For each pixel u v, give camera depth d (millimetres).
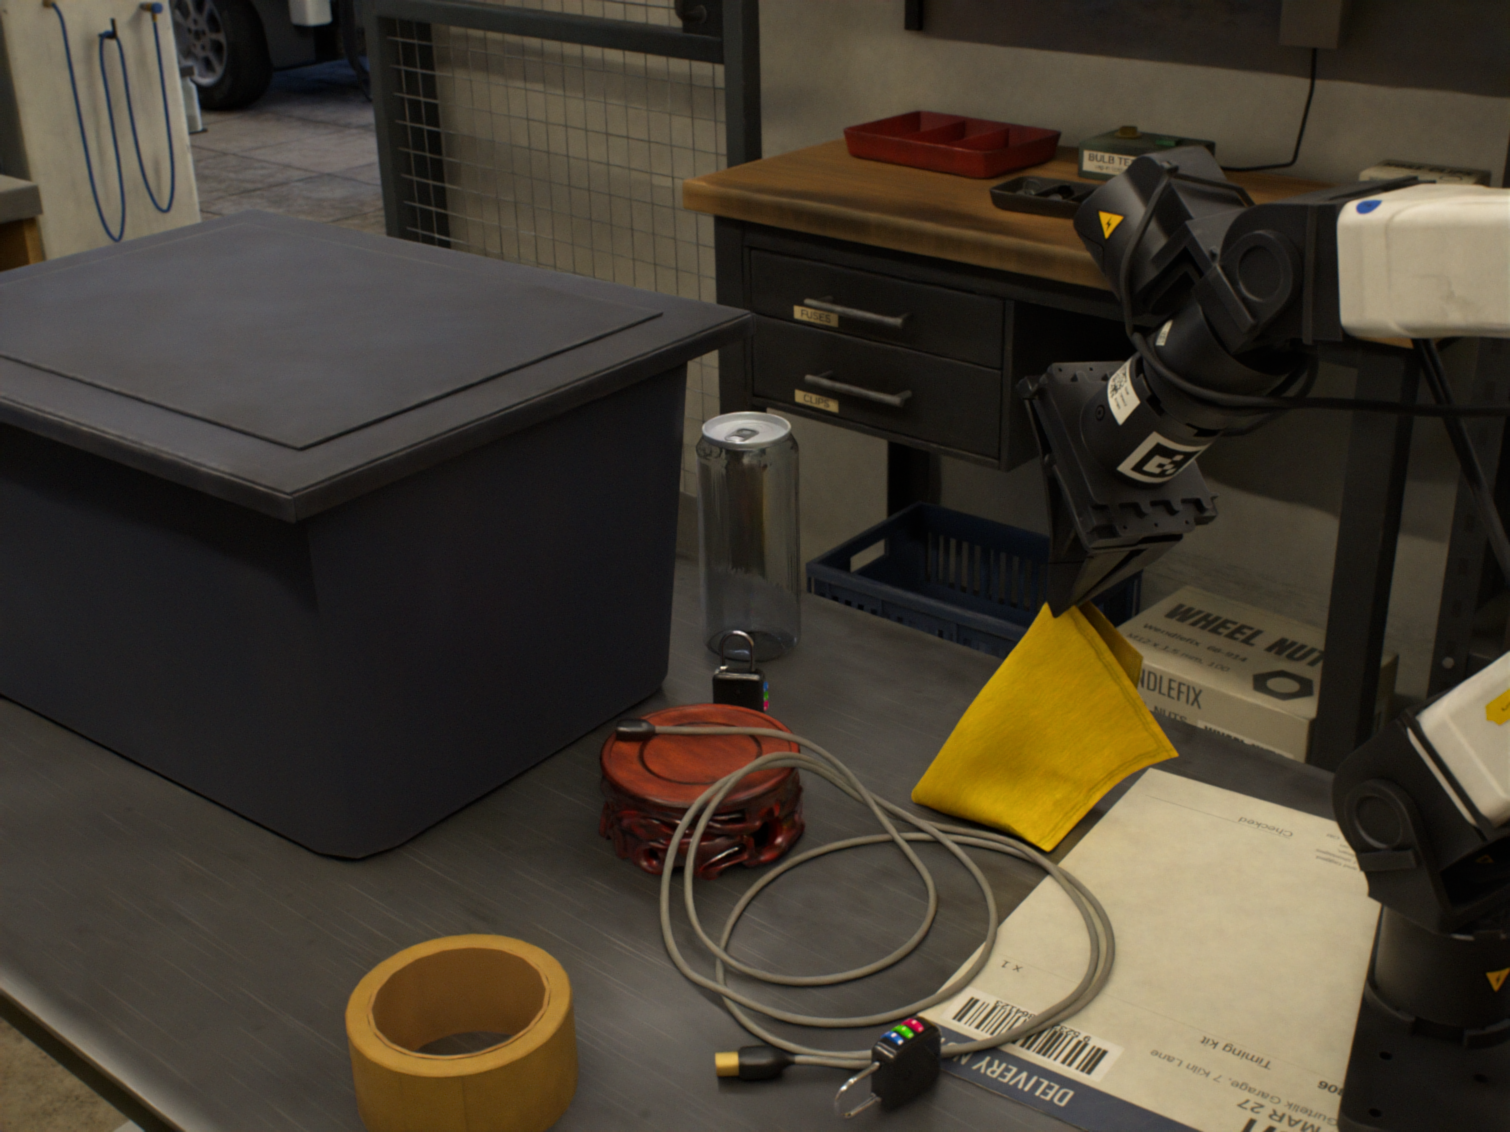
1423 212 728
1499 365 1878
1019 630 2507
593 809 1046
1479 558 1961
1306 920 933
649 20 3113
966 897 960
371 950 929
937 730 1120
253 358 1019
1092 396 931
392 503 924
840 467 3162
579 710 1104
